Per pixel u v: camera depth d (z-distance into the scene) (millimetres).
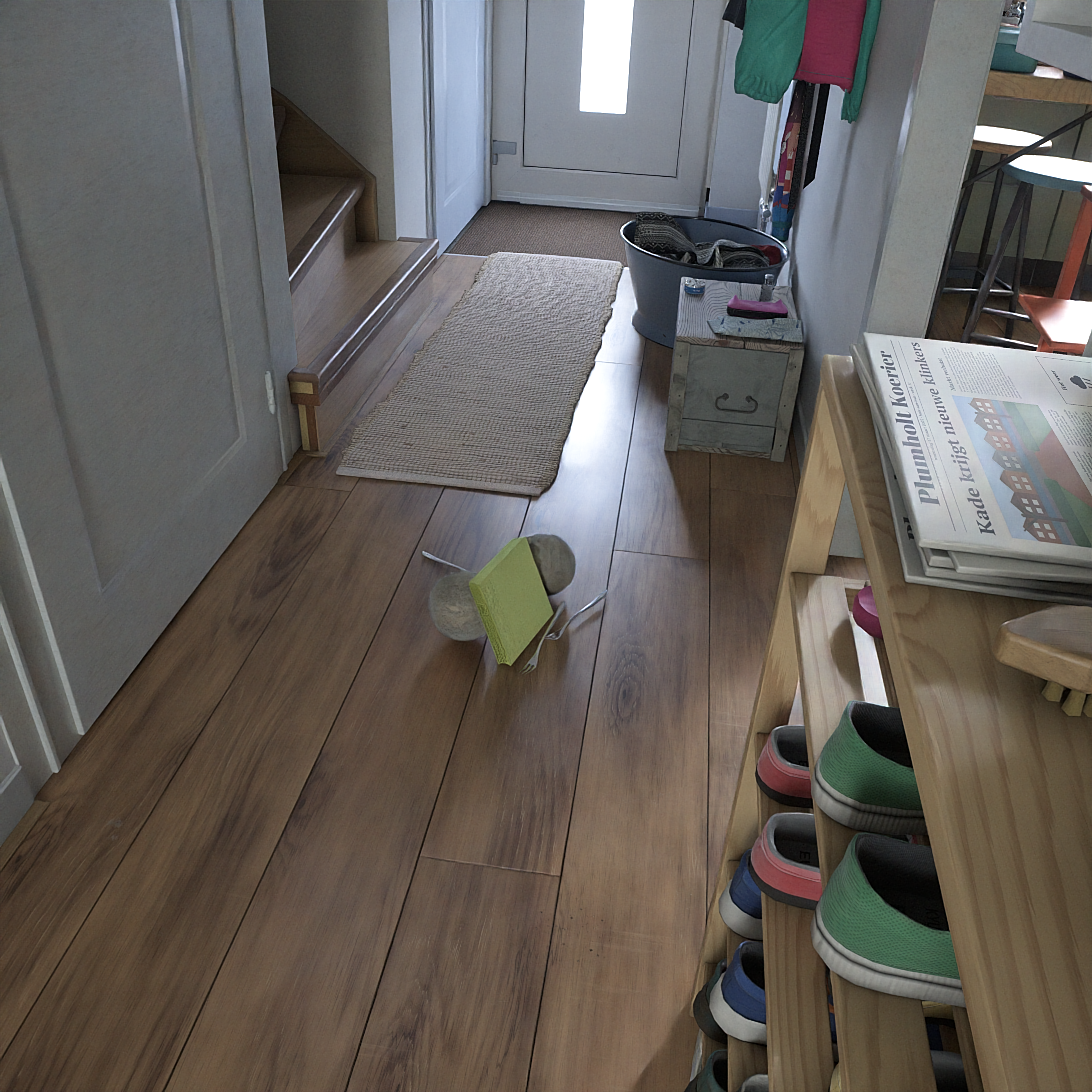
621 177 4309
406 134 3117
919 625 439
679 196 4318
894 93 1730
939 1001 473
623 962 1219
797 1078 622
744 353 2257
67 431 1374
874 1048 455
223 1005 1145
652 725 1586
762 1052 821
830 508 762
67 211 1304
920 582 465
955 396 600
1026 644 379
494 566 1662
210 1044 1103
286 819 1390
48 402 1312
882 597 466
